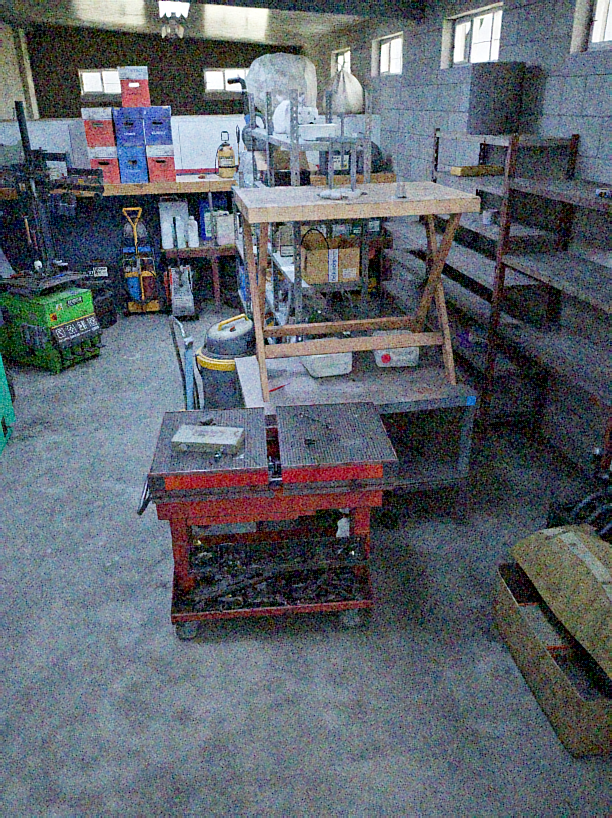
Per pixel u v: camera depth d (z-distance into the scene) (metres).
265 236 2.778
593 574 2.287
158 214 6.902
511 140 3.517
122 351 5.829
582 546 2.426
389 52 6.763
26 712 2.388
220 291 7.370
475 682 2.479
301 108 3.777
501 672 2.520
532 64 3.972
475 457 4.022
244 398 3.090
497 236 3.783
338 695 2.435
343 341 3.143
